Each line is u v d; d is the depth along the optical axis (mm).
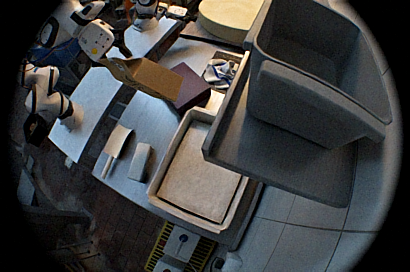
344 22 157
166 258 1056
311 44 231
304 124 162
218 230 531
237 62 925
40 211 796
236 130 198
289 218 326
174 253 943
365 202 126
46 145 1749
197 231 637
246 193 684
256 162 184
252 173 182
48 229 951
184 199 617
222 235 627
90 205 1479
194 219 547
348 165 175
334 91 99
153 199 582
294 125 174
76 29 312
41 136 1728
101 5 314
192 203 610
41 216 778
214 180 636
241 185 609
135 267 1257
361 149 171
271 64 107
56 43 330
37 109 535
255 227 539
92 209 1465
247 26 855
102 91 916
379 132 87
